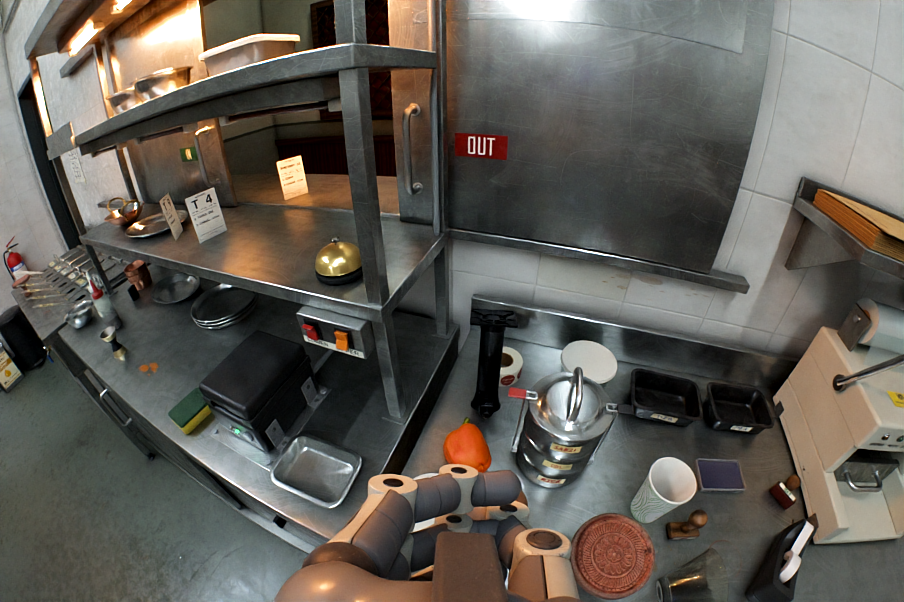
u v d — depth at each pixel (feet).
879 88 0.889
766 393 2.115
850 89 1.007
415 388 2.358
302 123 7.521
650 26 1.296
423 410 2.422
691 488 1.334
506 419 2.140
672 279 2.147
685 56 1.316
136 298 3.270
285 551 3.564
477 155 2.042
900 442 0.907
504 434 2.048
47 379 5.347
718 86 1.328
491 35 1.603
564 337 2.579
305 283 1.795
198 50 2.121
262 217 2.649
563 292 2.511
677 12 1.197
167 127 1.792
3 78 3.432
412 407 2.209
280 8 5.891
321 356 2.602
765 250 1.769
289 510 1.604
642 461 1.819
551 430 1.469
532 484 1.767
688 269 1.969
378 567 0.312
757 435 1.829
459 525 0.549
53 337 2.735
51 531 2.772
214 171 2.830
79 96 3.081
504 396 2.294
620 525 1.269
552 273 2.457
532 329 2.639
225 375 1.823
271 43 1.324
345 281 1.764
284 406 1.959
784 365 1.990
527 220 2.178
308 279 1.827
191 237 2.413
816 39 0.973
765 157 1.487
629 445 1.921
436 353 2.638
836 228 1.130
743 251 1.840
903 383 1.083
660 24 1.270
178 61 2.225
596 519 1.300
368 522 0.360
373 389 2.346
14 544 2.268
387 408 2.200
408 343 2.730
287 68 1.068
